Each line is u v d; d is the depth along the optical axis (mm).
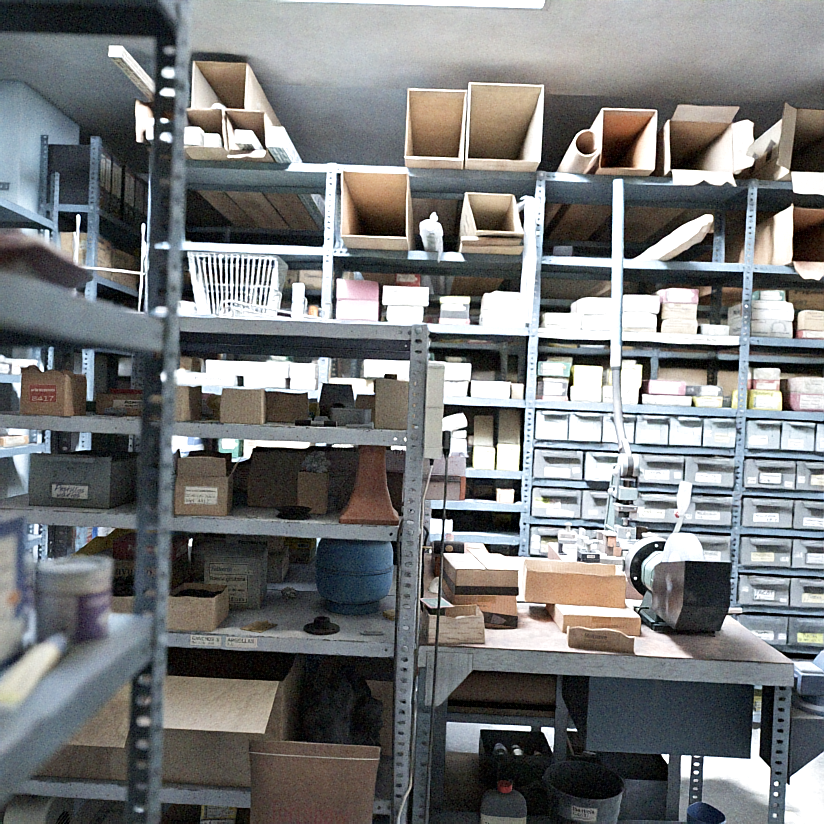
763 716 1925
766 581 3407
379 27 3044
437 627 1752
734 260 3970
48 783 1832
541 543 3454
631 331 3455
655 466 3434
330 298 3474
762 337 3432
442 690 1807
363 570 1990
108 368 5298
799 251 3811
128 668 782
